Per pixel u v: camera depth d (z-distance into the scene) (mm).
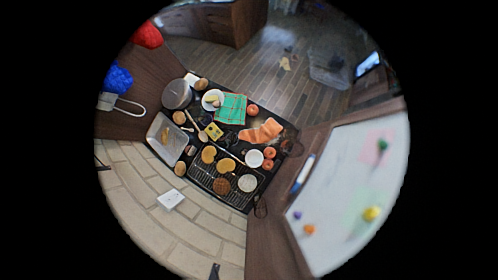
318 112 1524
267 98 1539
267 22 1688
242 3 807
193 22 1146
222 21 1040
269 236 256
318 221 153
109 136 287
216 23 1204
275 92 1546
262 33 1652
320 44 1643
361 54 1661
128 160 334
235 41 1393
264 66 1582
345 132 219
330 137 274
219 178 520
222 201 550
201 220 350
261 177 560
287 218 241
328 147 262
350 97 1548
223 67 1585
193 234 264
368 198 91
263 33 1652
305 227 155
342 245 77
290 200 278
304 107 1529
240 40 1451
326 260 76
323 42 1651
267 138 544
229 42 1464
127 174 272
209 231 319
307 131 481
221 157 569
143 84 382
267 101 1536
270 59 1594
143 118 488
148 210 231
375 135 127
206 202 479
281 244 193
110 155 246
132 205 193
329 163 226
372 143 129
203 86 548
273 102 1534
